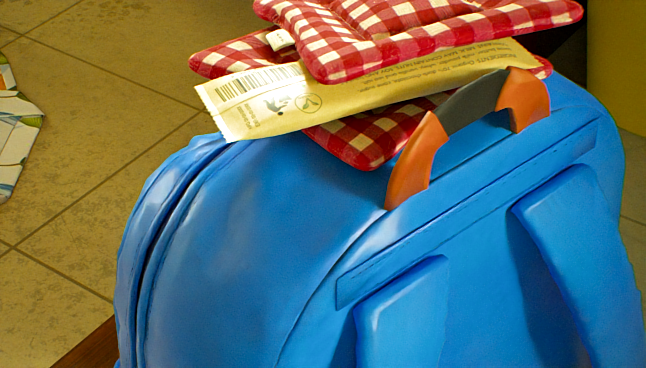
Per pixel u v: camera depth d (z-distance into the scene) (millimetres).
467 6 590
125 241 621
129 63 1458
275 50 599
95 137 1340
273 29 650
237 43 640
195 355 570
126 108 1383
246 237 554
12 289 1150
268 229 550
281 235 546
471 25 558
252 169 572
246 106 559
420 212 557
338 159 568
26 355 1081
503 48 571
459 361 659
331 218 545
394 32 582
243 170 576
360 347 556
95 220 1226
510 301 663
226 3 1563
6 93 1406
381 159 551
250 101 561
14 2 1588
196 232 570
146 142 1329
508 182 592
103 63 1461
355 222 540
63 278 1160
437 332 577
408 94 558
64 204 1249
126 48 1486
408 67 564
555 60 1424
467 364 667
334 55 551
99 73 1443
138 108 1382
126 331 632
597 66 1298
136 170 1290
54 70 1453
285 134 584
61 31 1524
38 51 1489
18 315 1122
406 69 563
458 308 630
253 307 544
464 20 561
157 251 588
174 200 594
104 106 1388
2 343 1094
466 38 557
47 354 1081
